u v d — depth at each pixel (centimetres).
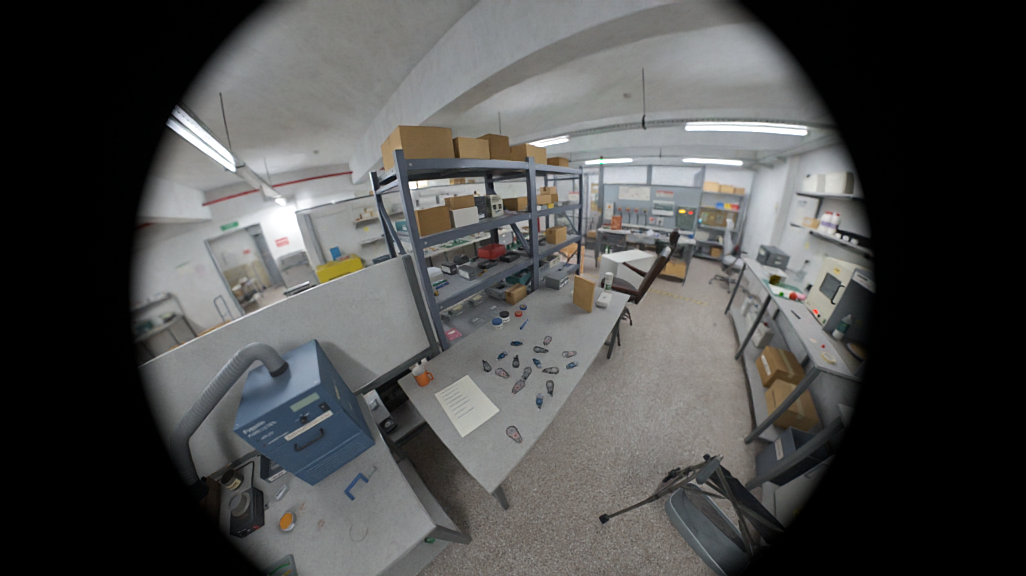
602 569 60.1
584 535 77.7
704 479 44.4
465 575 64.0
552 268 292.1
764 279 141.6
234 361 39.4
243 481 41.3
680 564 50.7
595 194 593.7
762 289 233.3
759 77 99.1
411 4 73.3
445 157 118.1
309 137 219.5
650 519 76.3
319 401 48.8
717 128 129.6
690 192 284.6
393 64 131.0
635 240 354.7
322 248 250.4
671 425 126.0
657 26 50.3
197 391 39.8
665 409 139.4
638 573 53.9
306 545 31.0
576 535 78.5
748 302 191.4
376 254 312.1
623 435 129.4
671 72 142.9
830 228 85.3
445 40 109.1
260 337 59.0
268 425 37.4
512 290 209.8
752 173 302.3
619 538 72.1
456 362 120.4
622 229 389.2
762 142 169.7
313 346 64.2
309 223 220.3
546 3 62.3
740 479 74.8
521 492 105.4
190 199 168.1
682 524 49.6
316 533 35.0
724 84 133.7
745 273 312.8
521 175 174.3
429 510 84.6
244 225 284.9
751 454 84.4
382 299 98.7
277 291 519.5
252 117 119.6
